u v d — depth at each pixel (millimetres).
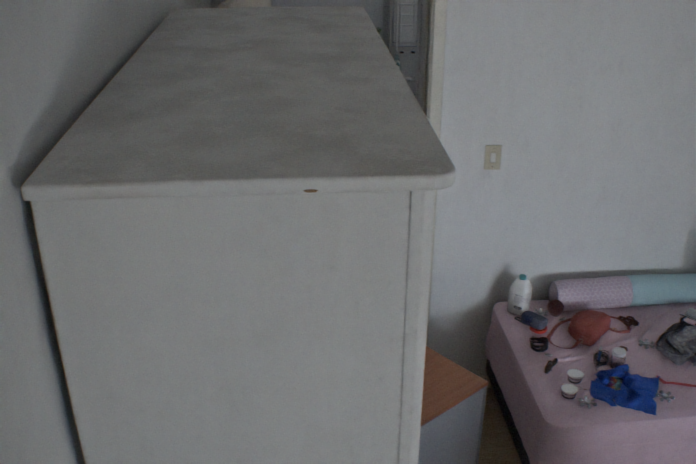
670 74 3306
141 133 996
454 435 3060
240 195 878
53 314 928
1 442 789
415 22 7944
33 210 865
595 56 3246
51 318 985
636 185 3536
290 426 1032
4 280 824
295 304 947
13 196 859
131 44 1526
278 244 909
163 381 983
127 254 899
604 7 3153
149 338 953
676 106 3376
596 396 2994
